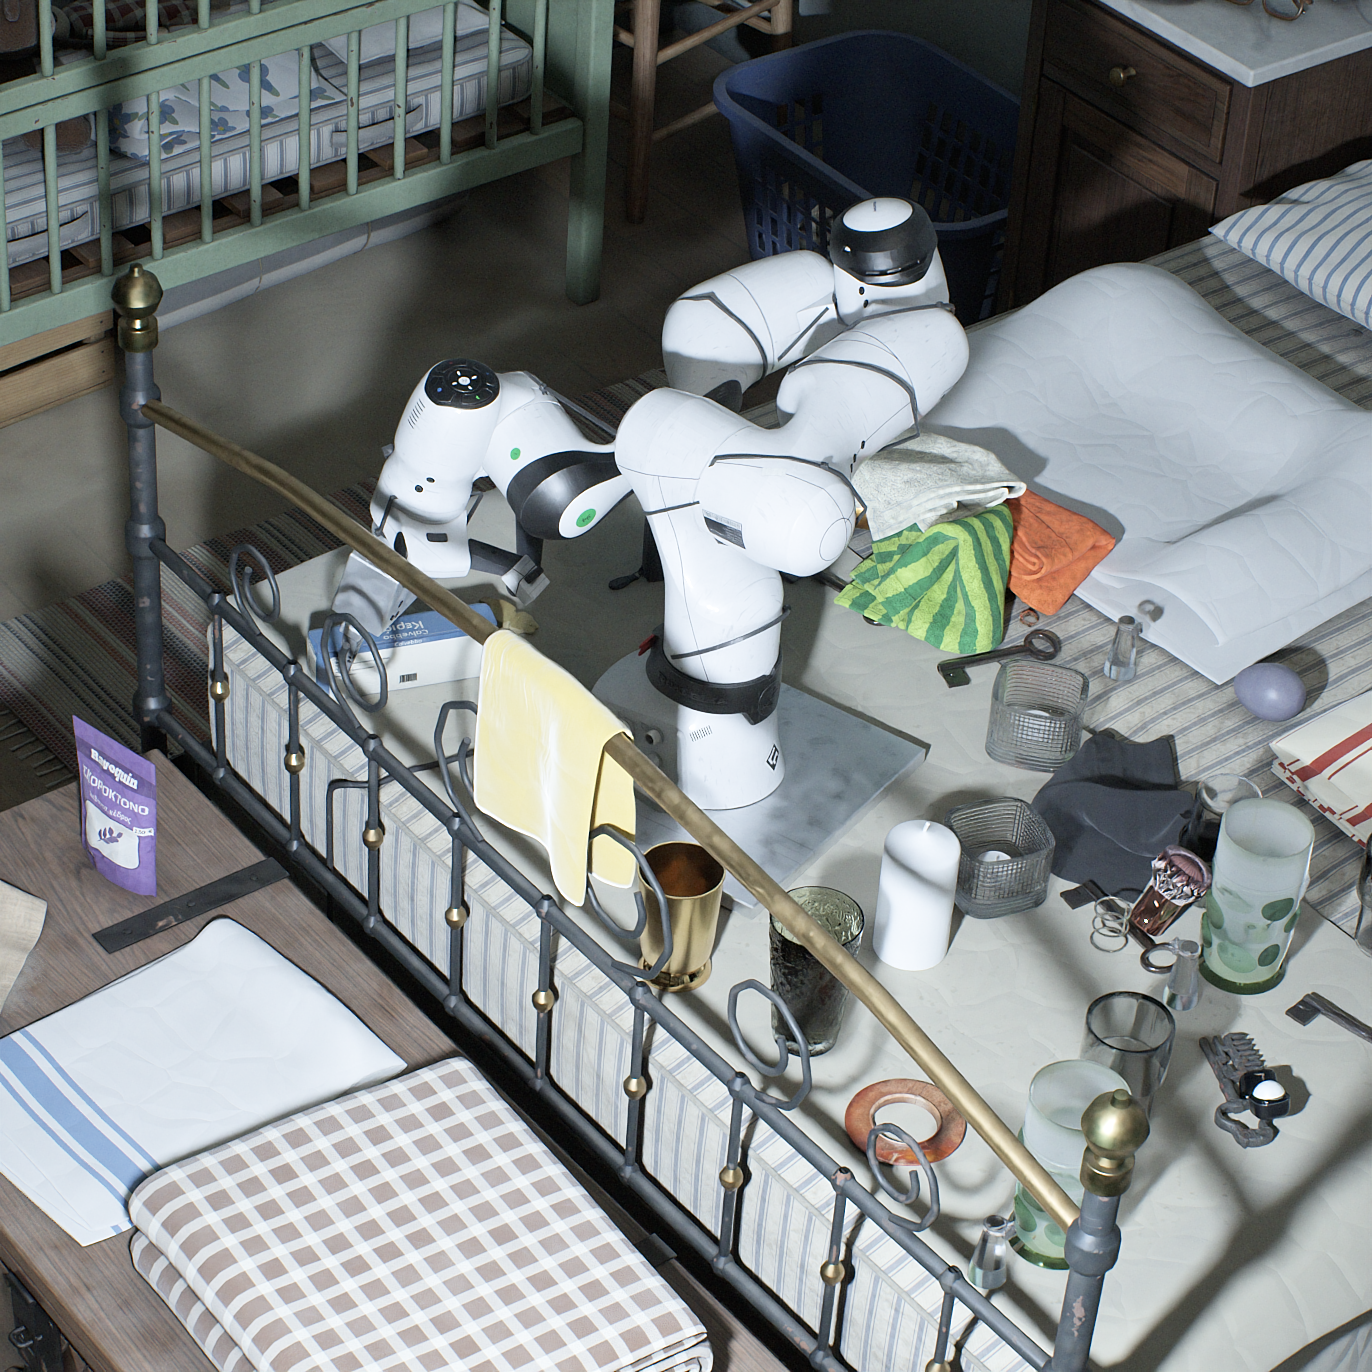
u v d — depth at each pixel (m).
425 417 3.375
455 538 3.449
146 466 3.574
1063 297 4.180
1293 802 3.568
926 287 3.473
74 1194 3.063
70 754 4.423
